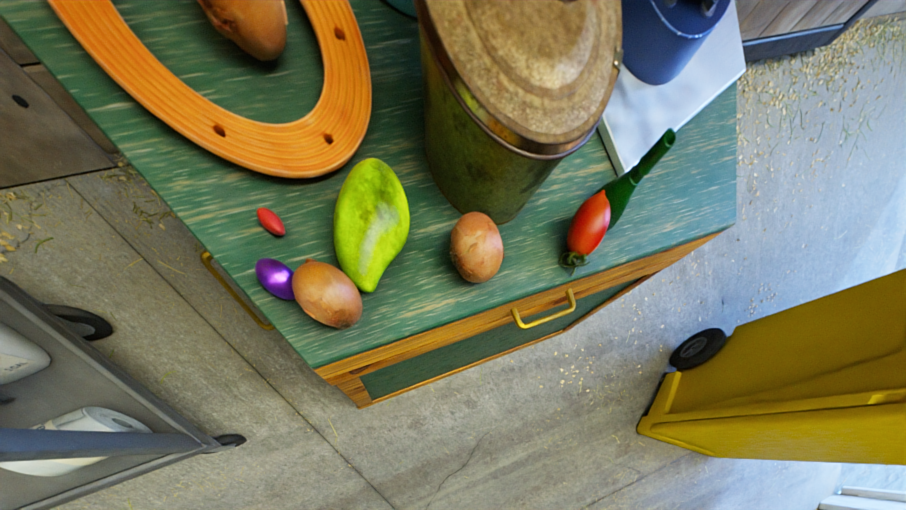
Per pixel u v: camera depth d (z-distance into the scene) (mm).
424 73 230
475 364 836
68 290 562
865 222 1251
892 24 933
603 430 1202
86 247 549
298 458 831
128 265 576
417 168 304
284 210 282
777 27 729
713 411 958
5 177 481
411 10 255
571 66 217
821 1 707
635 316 1035
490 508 1157
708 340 1022
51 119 440
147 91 219
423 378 755
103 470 560
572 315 718
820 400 717
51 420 458
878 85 1005
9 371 450
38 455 318
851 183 1137
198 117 231
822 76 921
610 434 1225
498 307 405
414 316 358
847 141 1051
